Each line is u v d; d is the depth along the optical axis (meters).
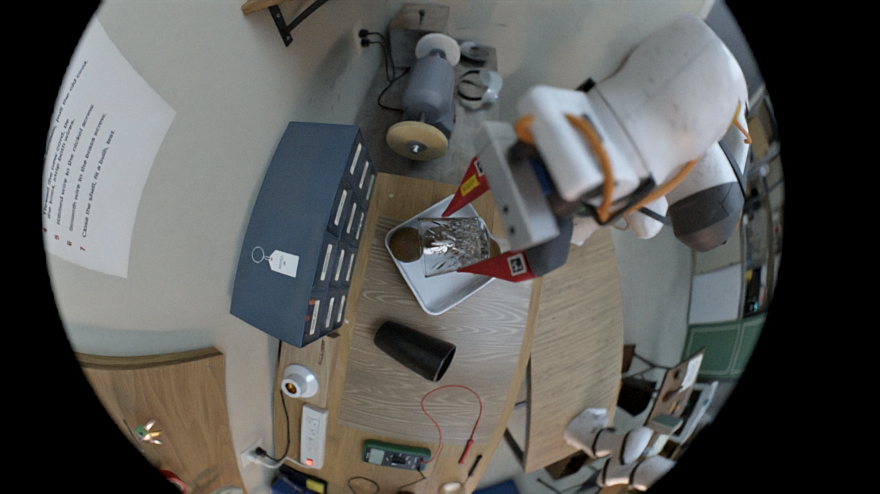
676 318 1.048
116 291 0.083
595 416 0.416
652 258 1.298
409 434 0.375
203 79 0.194
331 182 0.362
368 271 0.517
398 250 0.433
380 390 0.422
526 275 0.192
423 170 0.707
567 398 0.498
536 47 0.848
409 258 0.433
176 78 0.148
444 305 0.457
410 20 0.695
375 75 0.854
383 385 0.427
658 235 1.359
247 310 0.294
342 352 0.455
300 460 0.316
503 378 0.422
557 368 0.548
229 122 0.271
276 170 0.373
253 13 0.224
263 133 0.361
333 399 0.411
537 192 0.138
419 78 0.553
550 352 0.572
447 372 0.436
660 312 1.117
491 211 0.558
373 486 0.292
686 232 0.098
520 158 0.138
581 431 0.373
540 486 0.625
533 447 0.430
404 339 0.391
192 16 0.123
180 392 0.122
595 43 0.678
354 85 0.714
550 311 0.619
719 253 0.754
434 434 0.374
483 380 0.424
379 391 0.421
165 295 0.169
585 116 0.102
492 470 0.819
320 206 0.350
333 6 0.428
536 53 0.881
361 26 0.609
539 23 0.719
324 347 0.420
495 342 0.455
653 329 1.076
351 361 0.447
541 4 0.624
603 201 0.095
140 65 0.085
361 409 0.402
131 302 0.105
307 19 0.362
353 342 0.463
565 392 0.509
